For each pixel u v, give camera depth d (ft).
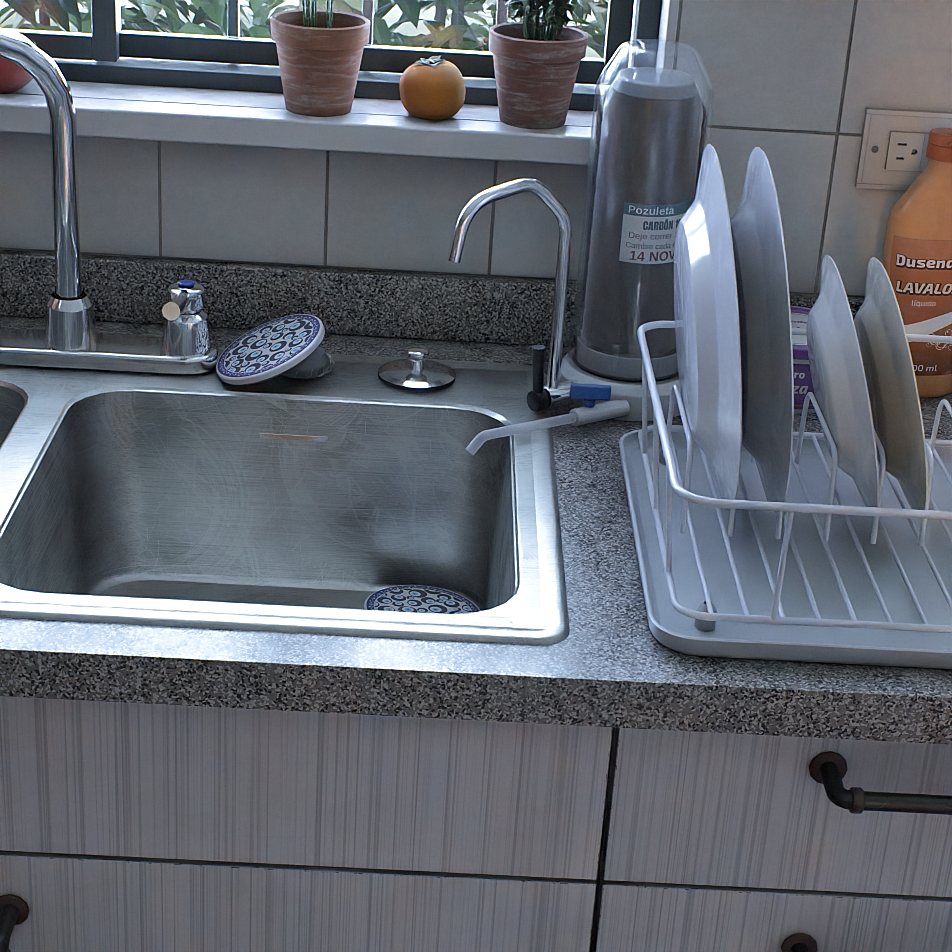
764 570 4.358
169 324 5.242
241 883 4.259
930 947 4.328
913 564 4.432
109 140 5.459
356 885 4.260
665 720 3.924
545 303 5.616
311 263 5.612
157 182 5.511
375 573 5.367
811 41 5.334
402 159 5.480
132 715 4.076
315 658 3.897
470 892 4.267
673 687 3.891
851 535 4.558
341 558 5.351
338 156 5.476
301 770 4.133
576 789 4.152
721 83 5.384
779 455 4.160
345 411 5.197
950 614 4.212
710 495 4.724
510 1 5.290
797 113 5.419
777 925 4.303
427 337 5.662
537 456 4.888
